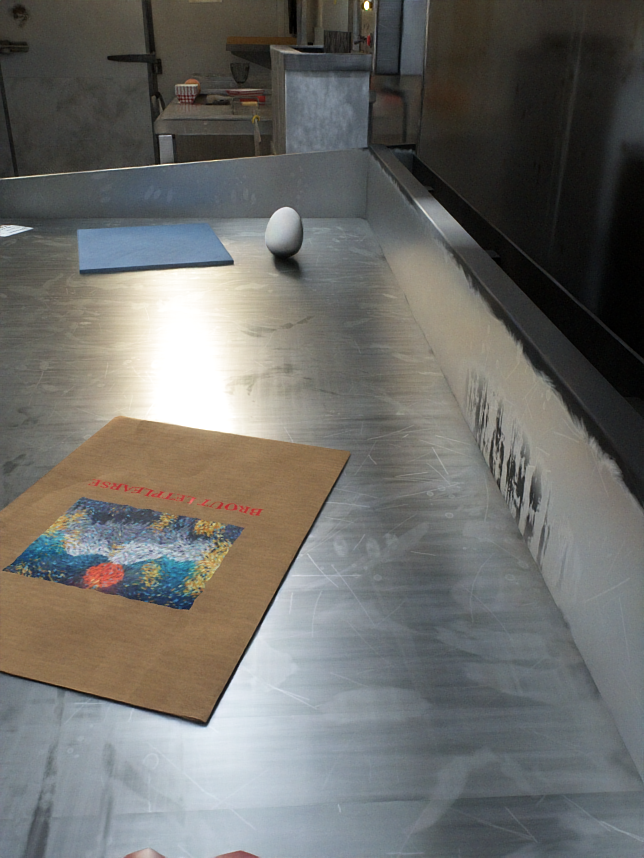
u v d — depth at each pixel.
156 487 0.454
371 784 0.279
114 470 0.470
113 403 0.556
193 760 0.287
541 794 0.276
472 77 1.290
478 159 1.273
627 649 0.293
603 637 0.314
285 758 0.289
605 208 0.833
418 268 0.705
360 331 0.692
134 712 0.307
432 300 0.644
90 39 5.030
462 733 0.300
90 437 0.506
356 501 0.445
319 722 0.304
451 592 0.374
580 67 0.881
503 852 0.257
